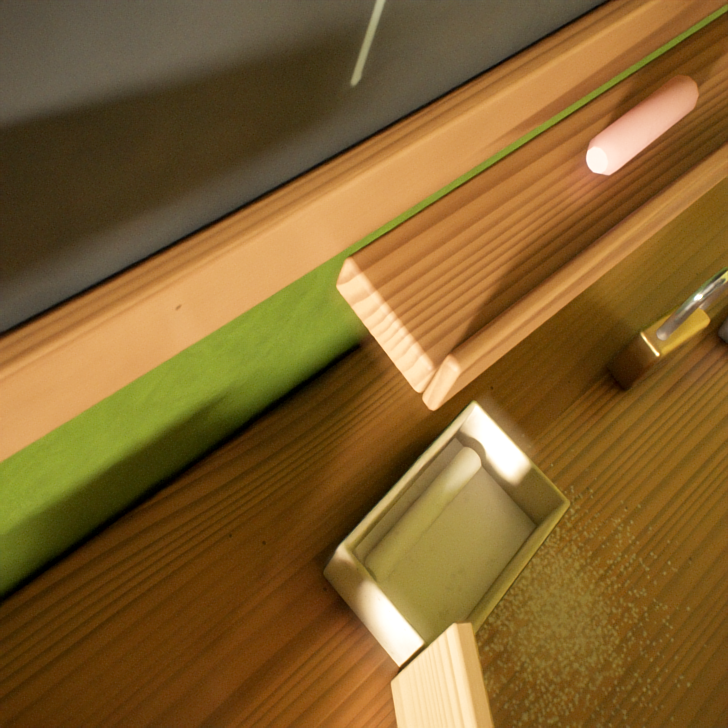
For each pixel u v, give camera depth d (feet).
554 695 1.332
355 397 1.465
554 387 1.592
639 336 1.555
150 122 0.545
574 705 1.335
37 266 0.570
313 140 0.706
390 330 0.832
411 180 0.829
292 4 0.562
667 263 1.814
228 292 0.718
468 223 0.903
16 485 0.990
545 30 0.891
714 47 1.150
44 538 1.162
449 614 1.329
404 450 1.446
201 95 0.561
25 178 0.504
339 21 0.613
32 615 1.179
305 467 1.382
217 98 0.575
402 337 0.822
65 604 1.196
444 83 0.807
